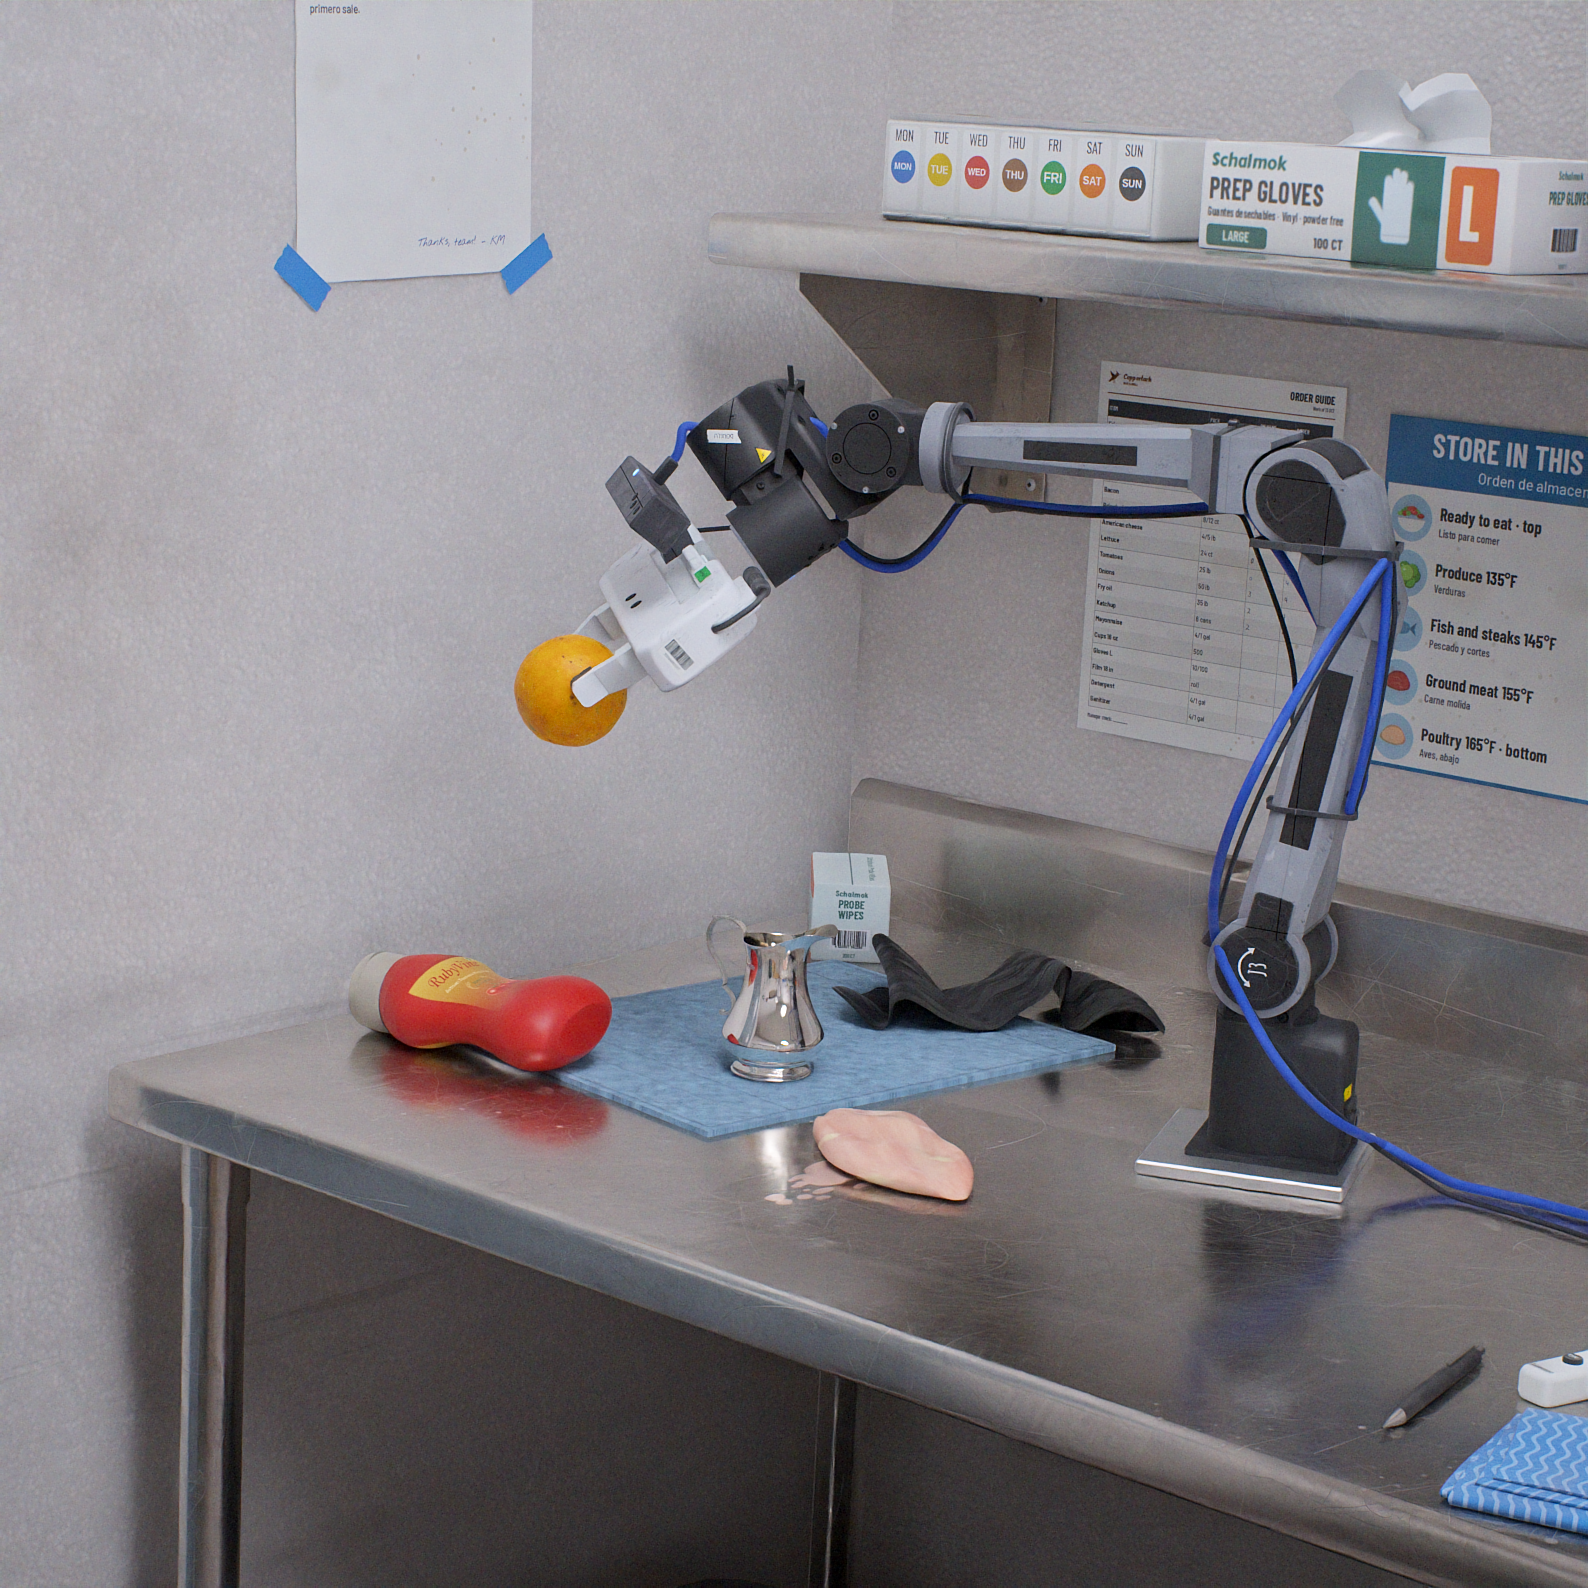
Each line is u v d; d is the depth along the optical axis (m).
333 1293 2.561
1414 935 2.516
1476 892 2.536
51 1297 2.365
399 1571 2.663
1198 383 2.635
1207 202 2.354
